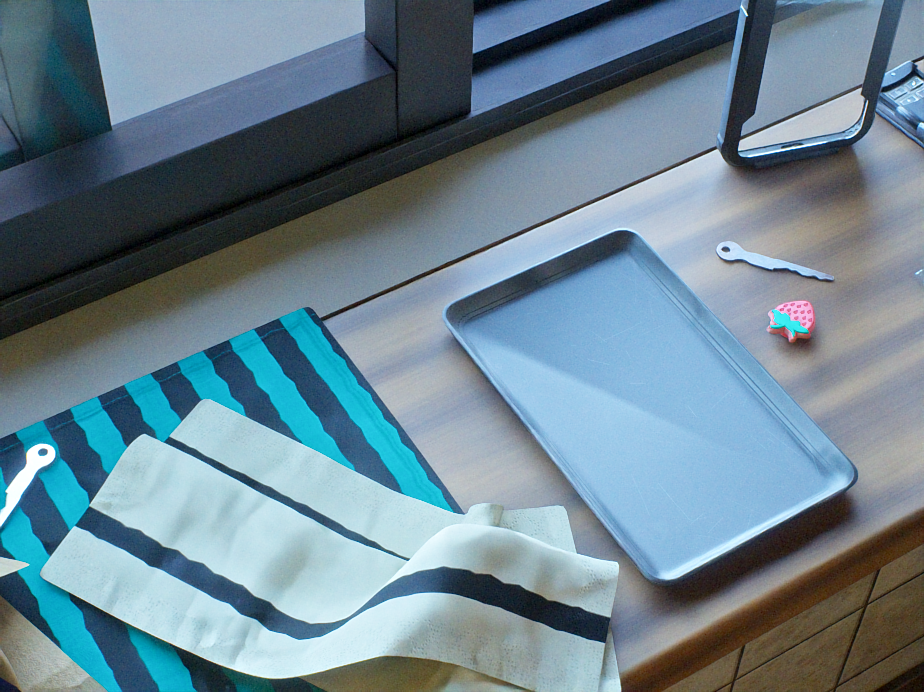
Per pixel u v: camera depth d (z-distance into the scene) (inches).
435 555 27.57
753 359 31.88
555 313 33.01
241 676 27.93
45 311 32.62
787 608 29.83
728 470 30.66
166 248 33.23
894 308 33.38
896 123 36.63
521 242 34.38
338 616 28.33
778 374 32.26
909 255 34.31
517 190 35.34
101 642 28.30
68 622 28.53
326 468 30.58
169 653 28.18
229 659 27.54
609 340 32.59
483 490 30.44
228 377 31.97
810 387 32.07
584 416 31.40
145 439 30.42
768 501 30.23
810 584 29.64
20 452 30.78
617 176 35.65
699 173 35.74
